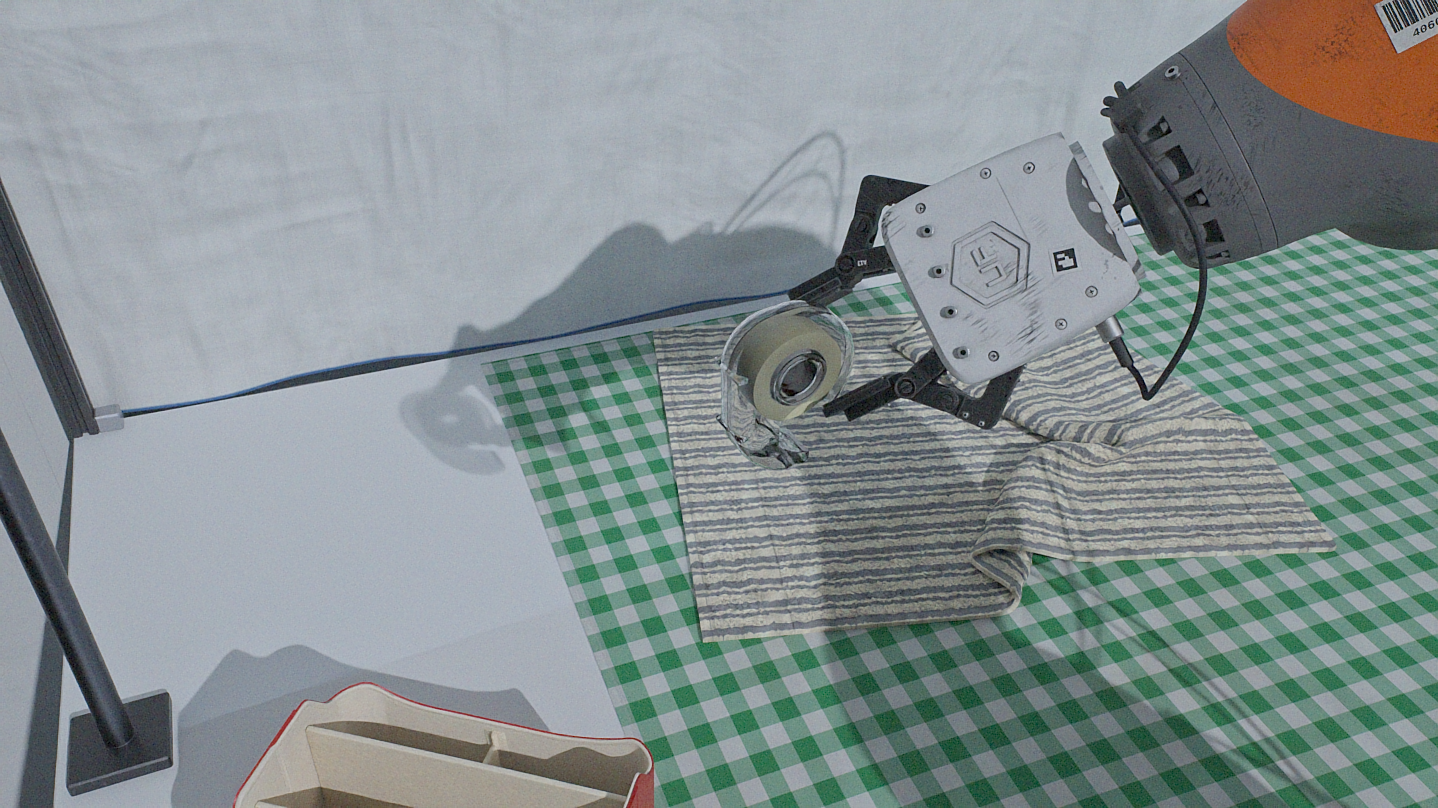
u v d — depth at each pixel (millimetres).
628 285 1258
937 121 1286
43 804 1441
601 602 958
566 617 946
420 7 1017
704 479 1075
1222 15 1359
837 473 1087
